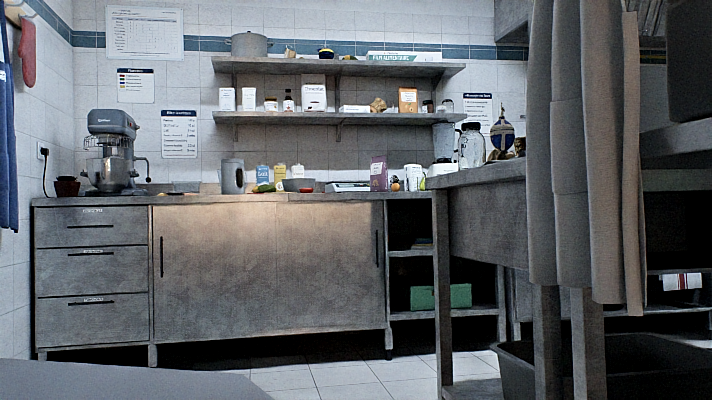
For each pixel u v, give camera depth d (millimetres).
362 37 3637
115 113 2872
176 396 623
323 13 3594
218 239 2767
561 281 865
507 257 1309
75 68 3308
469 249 1537
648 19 3839
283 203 2826
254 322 2787
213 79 3453
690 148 693
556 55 876
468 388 1639
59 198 2613
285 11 3549
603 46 787
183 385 677
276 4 3539
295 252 2855
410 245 3104
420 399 2308
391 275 3626
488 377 2588
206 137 3435
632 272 745
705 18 729
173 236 2727
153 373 711
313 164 3553
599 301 774
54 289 2597
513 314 2986
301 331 2826
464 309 3041
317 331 2841
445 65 3421
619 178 767
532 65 953
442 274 1674
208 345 3361
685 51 763
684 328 3532
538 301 1085
